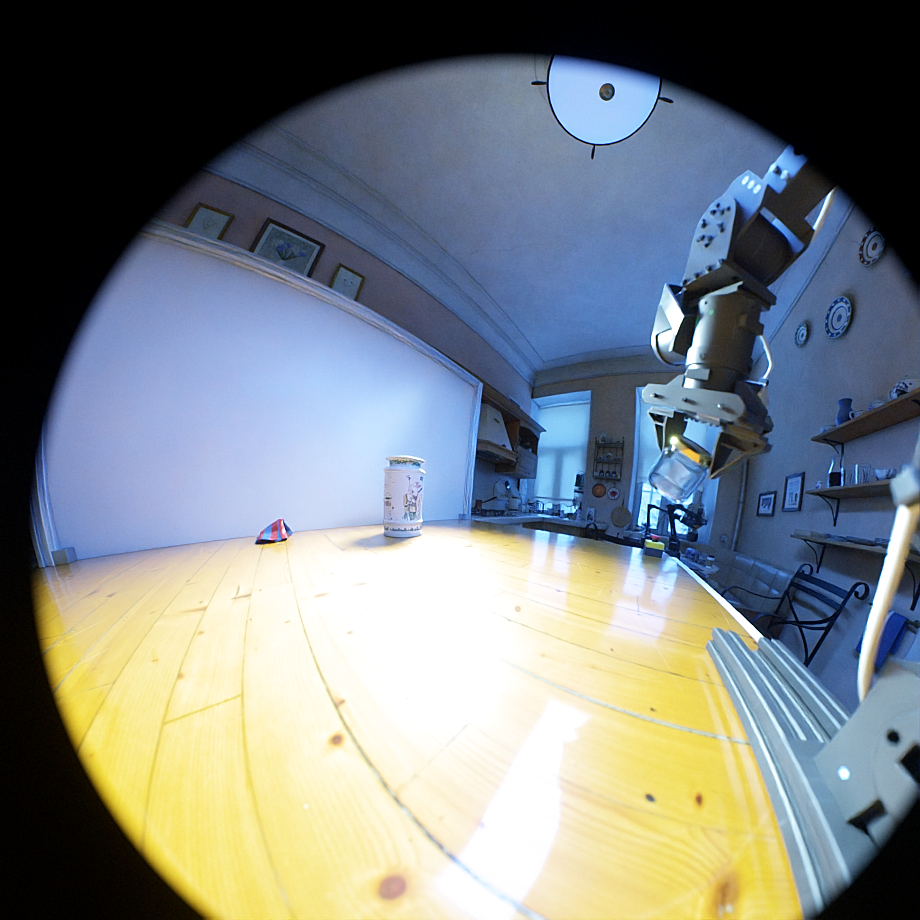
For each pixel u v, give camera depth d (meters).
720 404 0.097
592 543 0.817
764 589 0.978
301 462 0.494
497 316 1.630
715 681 0.120
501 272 1.067
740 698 0.087
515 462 2.220
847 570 0.351
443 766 0.073
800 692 0.061
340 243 0.472
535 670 0.155
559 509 3.325
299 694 0.085
